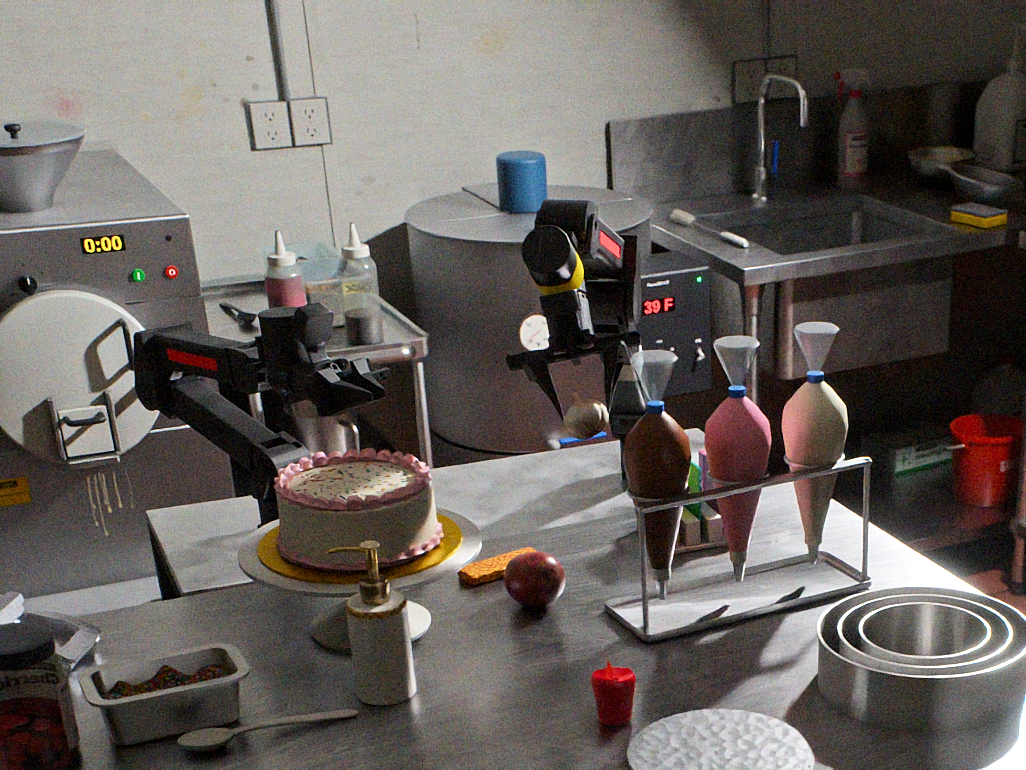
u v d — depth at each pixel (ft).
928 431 16.239
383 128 13.550
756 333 13.142
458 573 7.970
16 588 11.454
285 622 7.588
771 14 14.568
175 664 6.839
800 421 7.439
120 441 11.239
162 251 10.998
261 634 7.485
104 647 7.389
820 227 14.775
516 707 6.873
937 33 15.313
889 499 15.446
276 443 8.521
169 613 7.680
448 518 7.566
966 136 15.725
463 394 13.012
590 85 14.128
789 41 14.733
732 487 7.304
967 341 16.779
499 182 13.029
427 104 13.623
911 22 15.161
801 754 6.431
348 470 7.373
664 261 12.981
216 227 13.306
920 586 7.264
